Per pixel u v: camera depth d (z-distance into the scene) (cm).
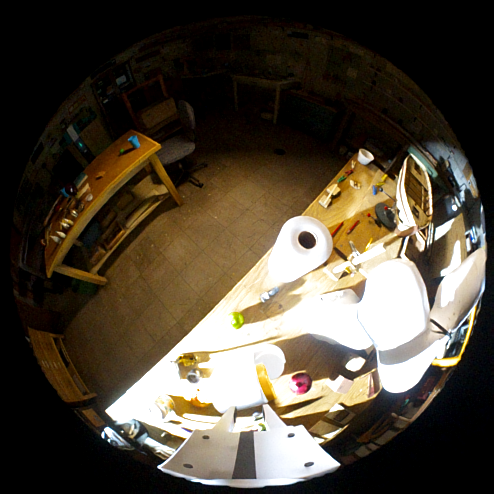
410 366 11.5
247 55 143.2
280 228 148.9
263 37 88.5
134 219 133.6
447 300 11.4
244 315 50.4
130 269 138.4
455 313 8.3
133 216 134.9
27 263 101.2
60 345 90.2
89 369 96.8
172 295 130.2
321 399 38.8
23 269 38.9
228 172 174.1
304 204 157.6
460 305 7.7
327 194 65.7
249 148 188.9
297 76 147.9
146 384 41.0
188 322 122.7
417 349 11.7
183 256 141.8
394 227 58.2
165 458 21.6
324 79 125.3
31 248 129.1
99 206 85.8
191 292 131.0
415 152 91.7
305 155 184.0
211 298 129.3
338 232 59.5
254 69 170.6
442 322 10.7
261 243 144.3
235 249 142.9
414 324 13.3
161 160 123.3
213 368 44.6
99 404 77.1
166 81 181.0
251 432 8.2
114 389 93.2
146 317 123.4
